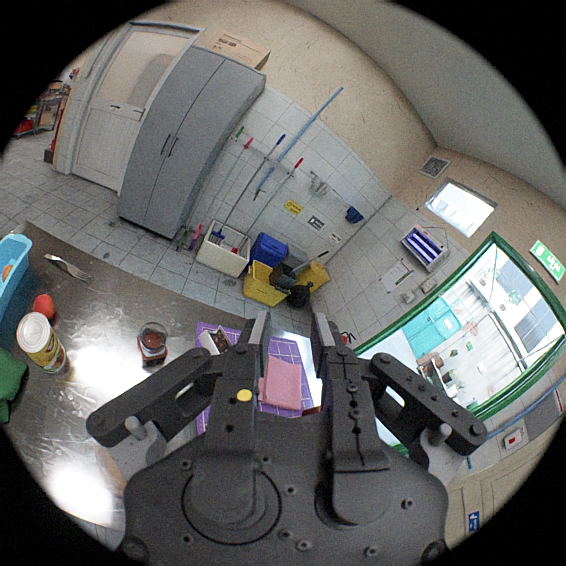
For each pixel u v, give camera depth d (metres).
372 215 2.136
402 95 1.021
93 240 1.071
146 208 1.350
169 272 1.469
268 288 1.823
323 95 1.143
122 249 1.252
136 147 0.951
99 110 0.762
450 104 0.646
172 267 1.524
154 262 1.419
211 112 0.918
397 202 1.840
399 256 1.647
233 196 1.844
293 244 2.360
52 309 0.196
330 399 0.050
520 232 0.594
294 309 2.282
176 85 0.684
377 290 1.757
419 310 1.348
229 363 0.068
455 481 0.427
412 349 4.569
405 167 1.666
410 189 1.709
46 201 0.754
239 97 0.867
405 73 0.692
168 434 0.051
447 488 0.459
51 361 0.146
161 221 1.471
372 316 1.702
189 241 1.889
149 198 1.294
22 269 0.153
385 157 1.601
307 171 1.727
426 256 1.306
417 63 0.471
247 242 2.131
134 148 0.951
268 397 0.424
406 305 1.431
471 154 0.964
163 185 1.248
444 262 1.214
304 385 0.550
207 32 0.483
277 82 1.036
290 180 1.787
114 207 1.417
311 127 1.392
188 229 1.908
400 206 1.788
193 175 1.250
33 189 0.609
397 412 0.061
